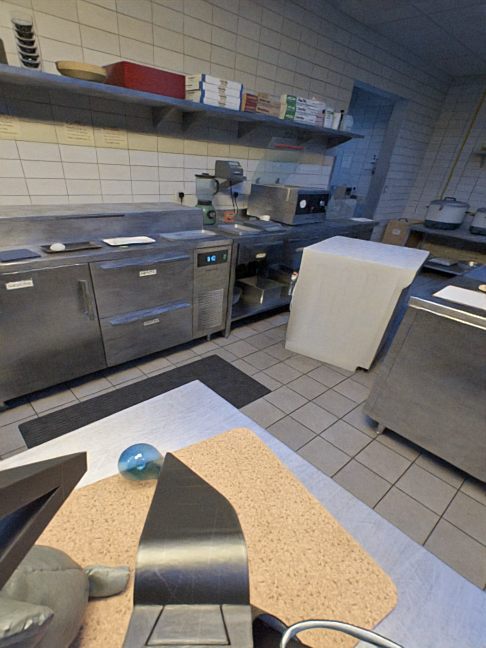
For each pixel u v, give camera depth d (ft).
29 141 5.672
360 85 10.560
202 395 2.250
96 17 5.457
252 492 1.605
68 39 5.366
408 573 1.344
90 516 1.442
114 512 1.466
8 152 5.563
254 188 8.918
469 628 1.195
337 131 9.046
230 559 0.193
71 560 1.118
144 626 0.171
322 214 9.093
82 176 6.453
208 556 0.193
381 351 8.391
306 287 7.089
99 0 5.380
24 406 5.724
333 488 1.674
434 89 12.812
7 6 4.773
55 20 5.162
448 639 1.162
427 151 14.712
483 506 4.633
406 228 14.718
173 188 7.809
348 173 17.515
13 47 5.010
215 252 6.629
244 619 0.177
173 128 7.136
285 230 7.960
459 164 14.066
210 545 0.199
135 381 6.573
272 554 1.358
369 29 9.301
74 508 1.469
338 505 1.592
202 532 0.211
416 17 8.457
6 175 5.693
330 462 5.127
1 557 0.294
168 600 0.182
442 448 4.801
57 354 5.456
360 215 15.768
